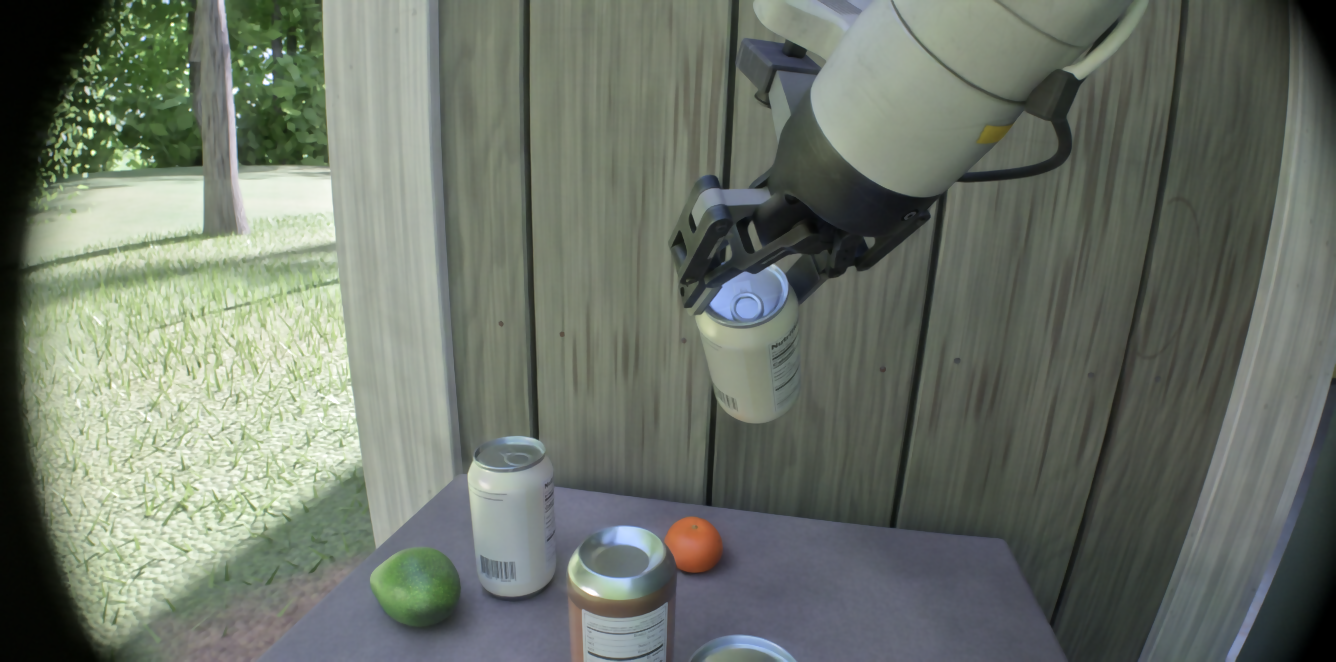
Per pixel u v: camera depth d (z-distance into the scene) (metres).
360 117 0.583
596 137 0.572
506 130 0.584
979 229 0.539
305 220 7.374
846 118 0.222
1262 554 0.559
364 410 0.676
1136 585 0.604
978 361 0.570
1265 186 0.483
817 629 0.452
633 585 0.322
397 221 0.607
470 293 0.637
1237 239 0.500
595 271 0.608
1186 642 0.591
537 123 0.578
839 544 0.562
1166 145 0.503
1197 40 0.463
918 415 0.594
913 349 0.578
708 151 0.559
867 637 0.445
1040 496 0.596
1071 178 0.514
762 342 0.350
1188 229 0.506
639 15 0.536
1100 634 0.626
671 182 0.572
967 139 0.209
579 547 0.347
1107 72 0.485
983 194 0.530
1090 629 0.627
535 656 0.412
